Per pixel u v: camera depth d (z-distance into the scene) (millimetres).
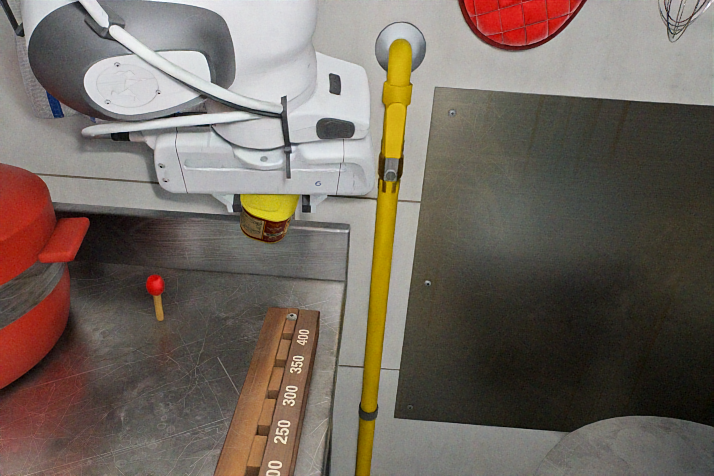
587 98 636
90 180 727
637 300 770
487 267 757
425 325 813
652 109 638
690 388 845
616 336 804
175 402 530
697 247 724
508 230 727
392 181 652
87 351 586
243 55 336
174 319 641
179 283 706
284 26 328
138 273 721
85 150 706
